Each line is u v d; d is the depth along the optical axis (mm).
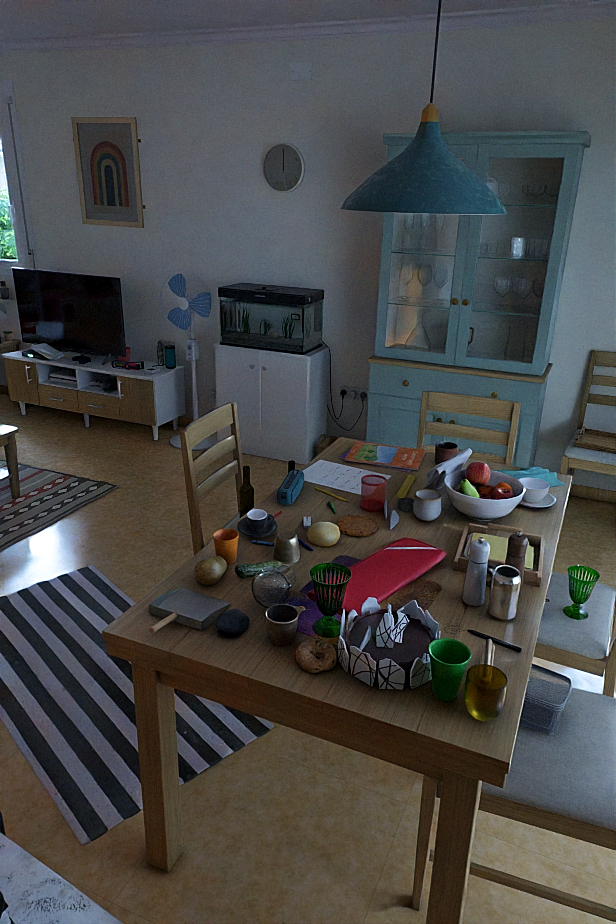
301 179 4203
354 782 2127
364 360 4464
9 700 2423
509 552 1707
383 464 2547
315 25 3860
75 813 2001
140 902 1765
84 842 1914
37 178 5013
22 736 2268
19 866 1030
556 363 3993
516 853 1922
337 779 2136
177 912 1743
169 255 4786
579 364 3945
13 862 1036
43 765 2160
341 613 1644
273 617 1569
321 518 2138
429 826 1652
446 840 1404
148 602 1683
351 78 3928
